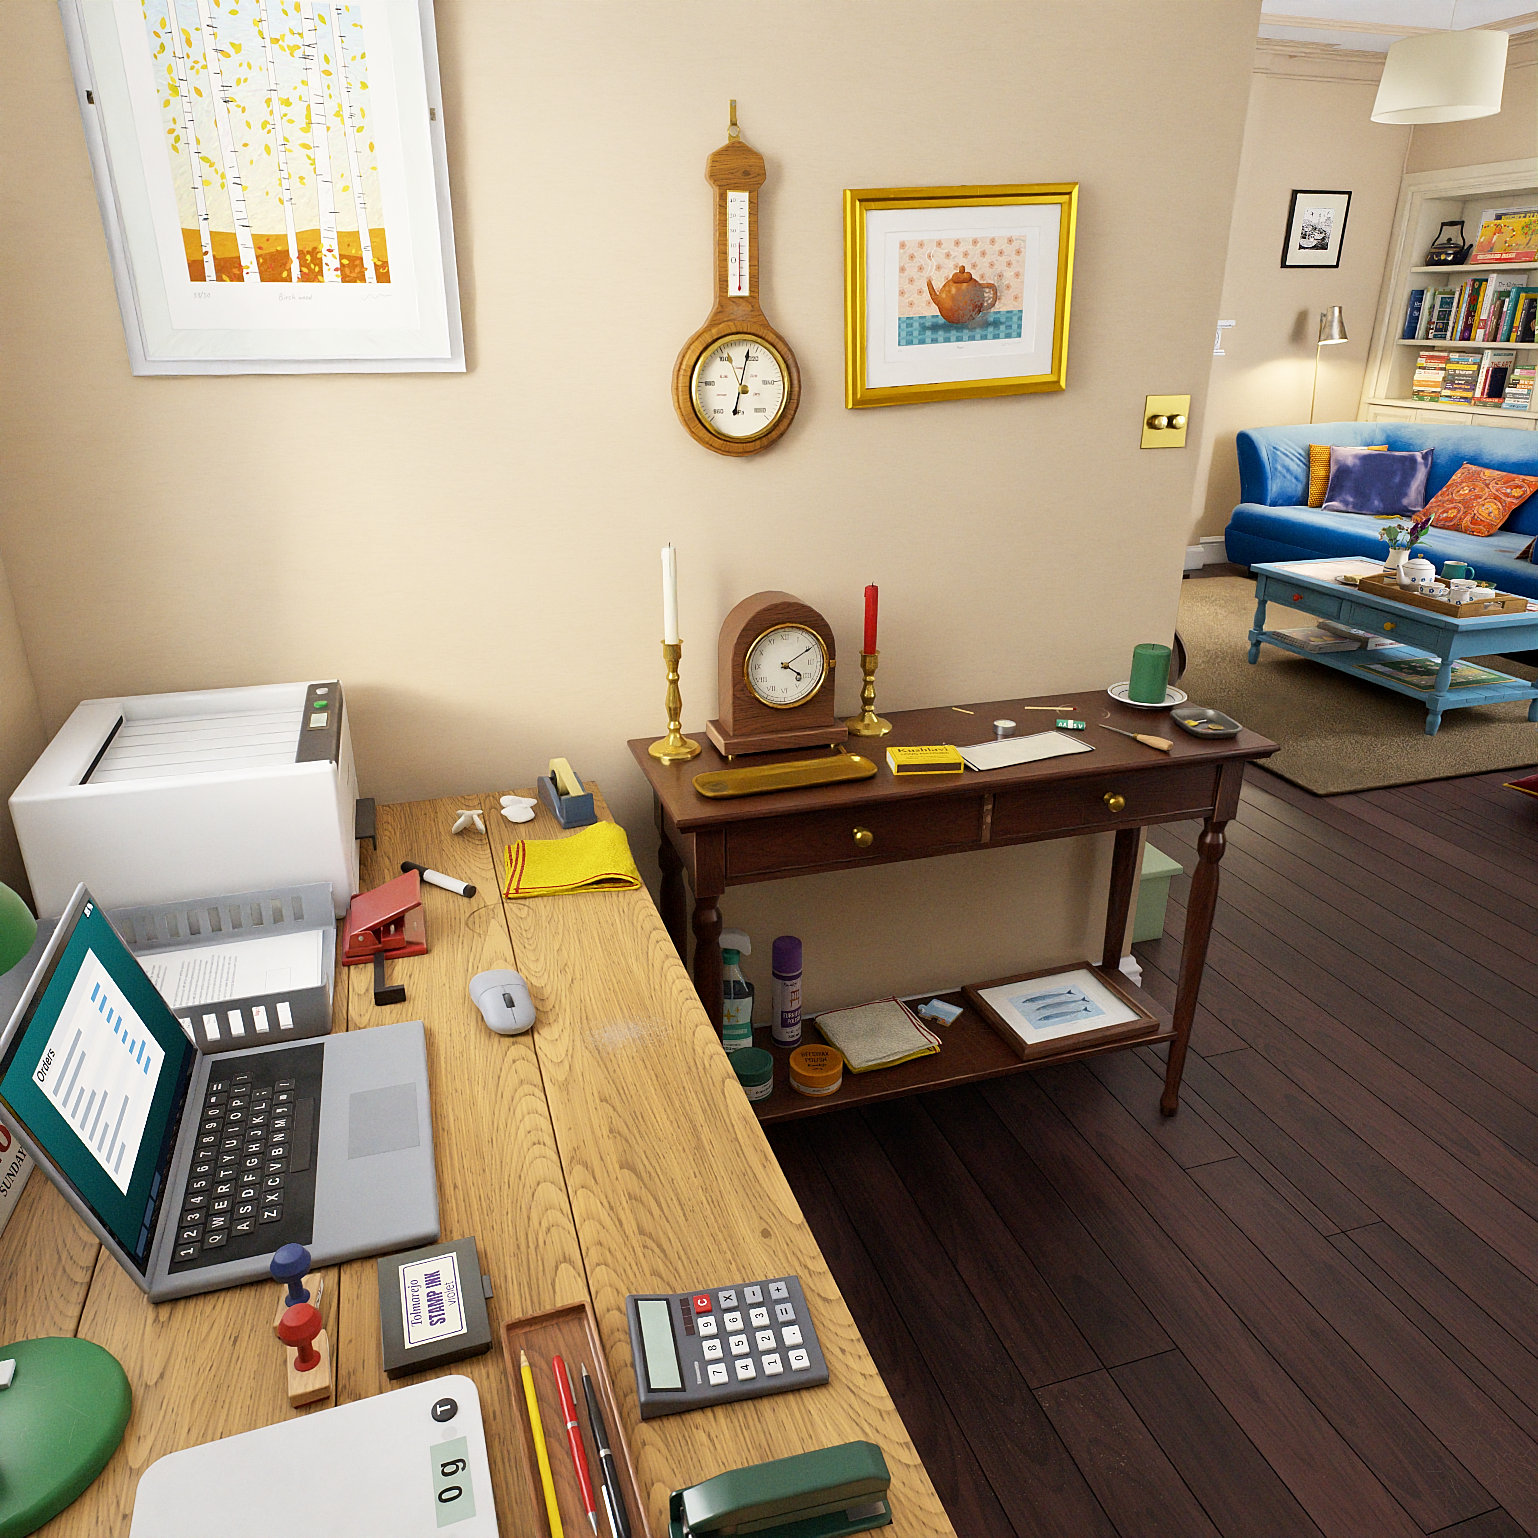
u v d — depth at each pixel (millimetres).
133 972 1116
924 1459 1604
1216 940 2930
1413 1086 2379
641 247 1711
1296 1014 2622
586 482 1809
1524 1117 2289
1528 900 3133
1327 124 6497
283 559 1715
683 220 1715
